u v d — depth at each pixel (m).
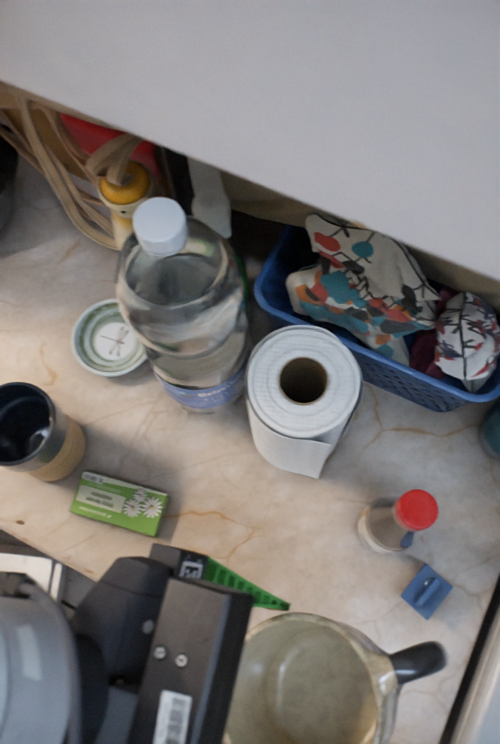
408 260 0.572
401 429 0.721
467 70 0.141
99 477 0.698
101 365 0.746
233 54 0.170
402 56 0.145
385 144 0.174
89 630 0.292
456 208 0.183
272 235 0.807
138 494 0.690
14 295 0.792
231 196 0.656
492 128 0.152
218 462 0.716
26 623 0.249
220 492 0.705
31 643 0.242
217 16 0.160
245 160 0.211
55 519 0.702
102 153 0.528
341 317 0.604
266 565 0.679
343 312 0.593
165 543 0.690
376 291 0.565
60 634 0.257
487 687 0.602
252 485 0.706
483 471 0.703
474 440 0.714
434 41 0.138
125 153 0.534
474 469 0.704
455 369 0.587
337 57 0.154
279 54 0.162
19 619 0.249
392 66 0.149
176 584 0.267
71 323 0.777
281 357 0.572
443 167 0.171
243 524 0.693
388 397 0.733
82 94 0.222
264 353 0.574
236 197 0.652
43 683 0.237
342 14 0.143
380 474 0.705
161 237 0.410
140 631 0.297
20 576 0.284
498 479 0.699
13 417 0.675
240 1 0.153
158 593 0.306
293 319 0.634
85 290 0.791
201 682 0.249
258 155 0.205
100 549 0.690
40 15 0.193
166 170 0.612
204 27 0.166
